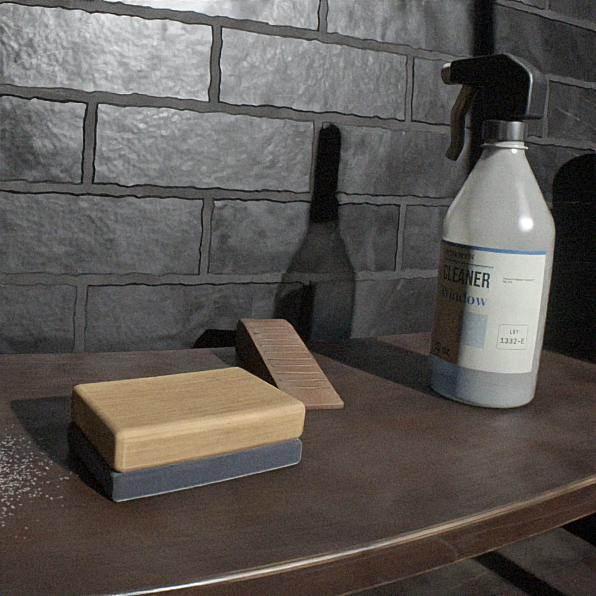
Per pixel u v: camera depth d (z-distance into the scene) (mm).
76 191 497
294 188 550
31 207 488
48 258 493
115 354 481
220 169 529
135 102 507
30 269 490
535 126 633
